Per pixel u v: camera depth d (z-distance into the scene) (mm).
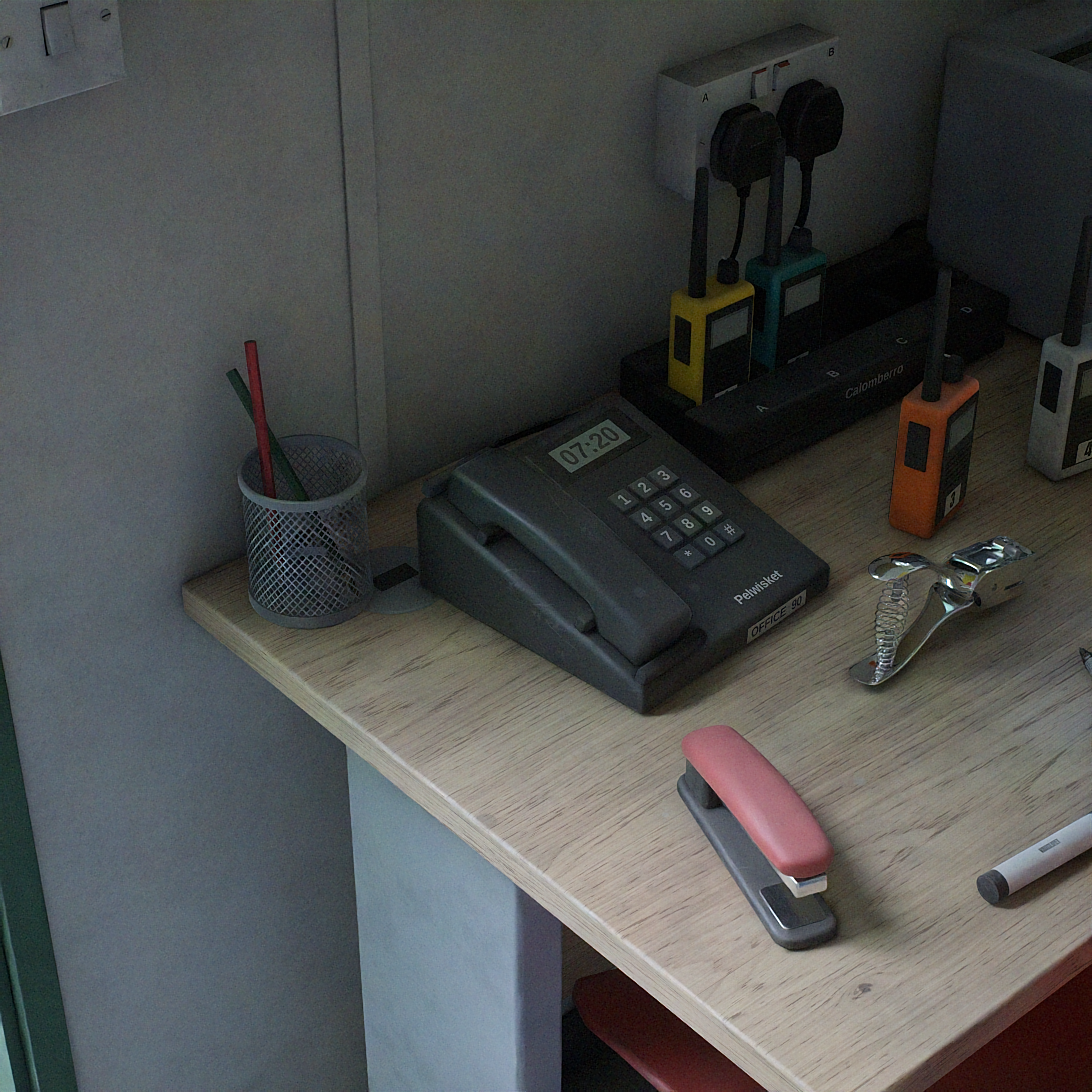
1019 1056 1490
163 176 1307
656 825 1260
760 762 1224
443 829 1385
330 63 1353
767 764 1223
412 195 1446
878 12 1683
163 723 1508
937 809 1272
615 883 1221
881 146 1759
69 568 1392
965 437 1480
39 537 1365
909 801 1278
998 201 1687
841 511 1527
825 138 1603
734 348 1556
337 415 1489
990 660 1388
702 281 1518
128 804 1520
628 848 1244
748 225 1692
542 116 1494
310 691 1365
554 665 1383
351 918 1743
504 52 1445
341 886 1717
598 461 1461
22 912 1492
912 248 1720
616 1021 1475
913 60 1738
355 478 1527
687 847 1245
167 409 1388
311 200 1391
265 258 1387
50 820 1477
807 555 1442
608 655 1344
